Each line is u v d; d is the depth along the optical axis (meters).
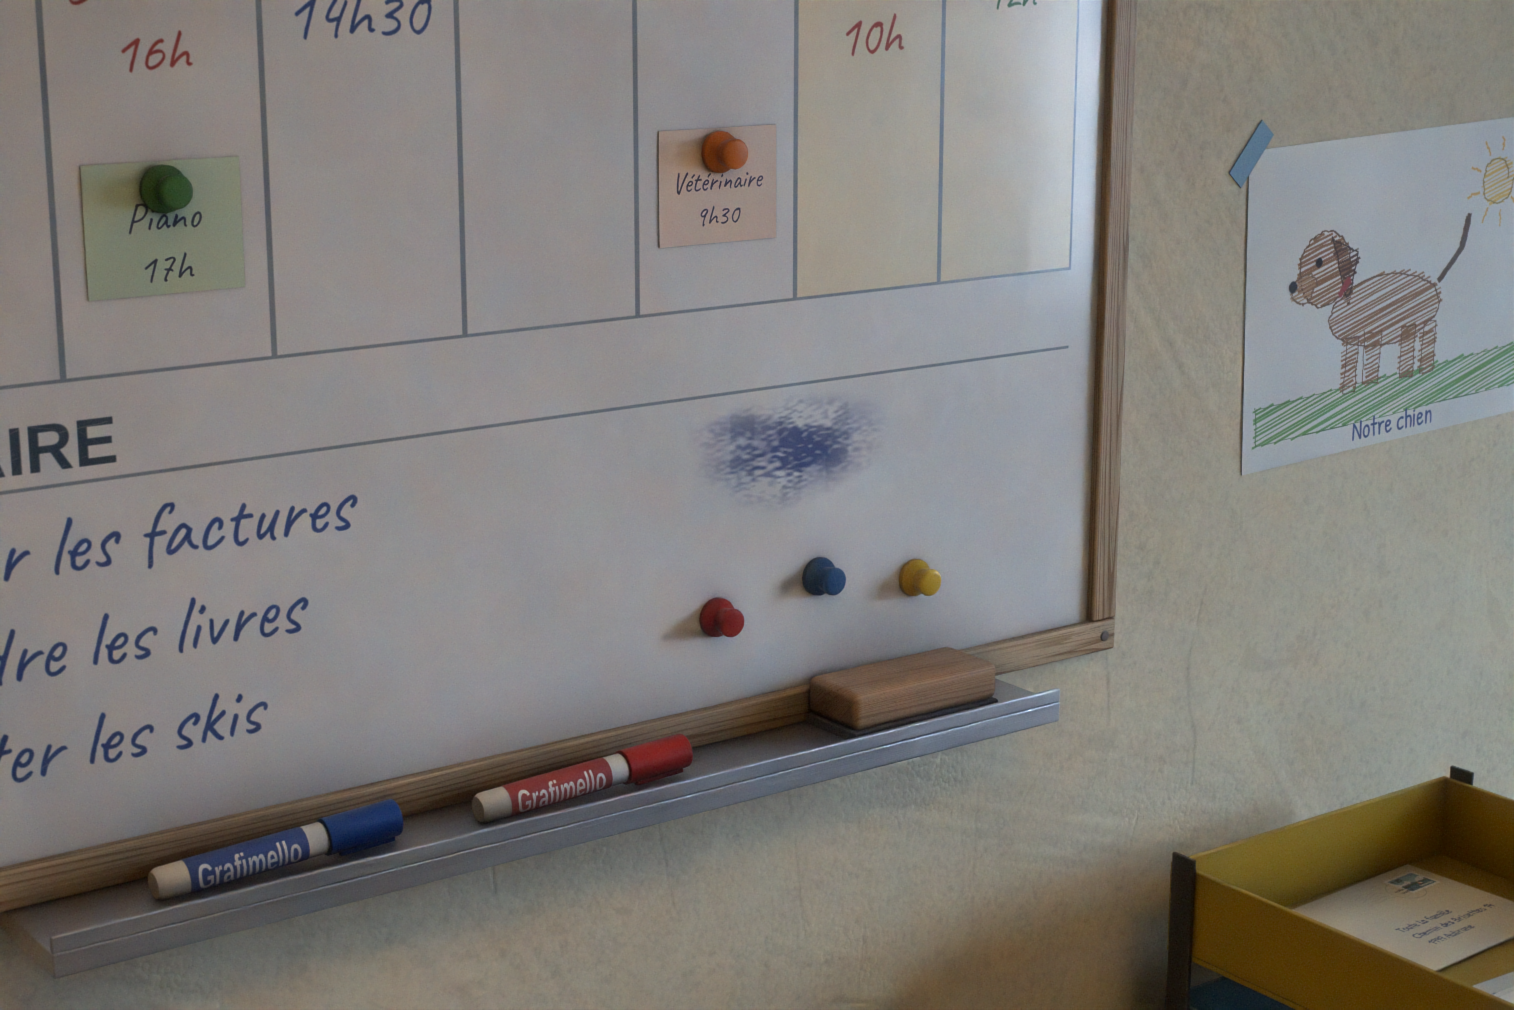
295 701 1.183
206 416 1.127
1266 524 1.601
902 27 1.327
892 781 1.445
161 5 1.077
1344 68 1.563
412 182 1.168
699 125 1.260
